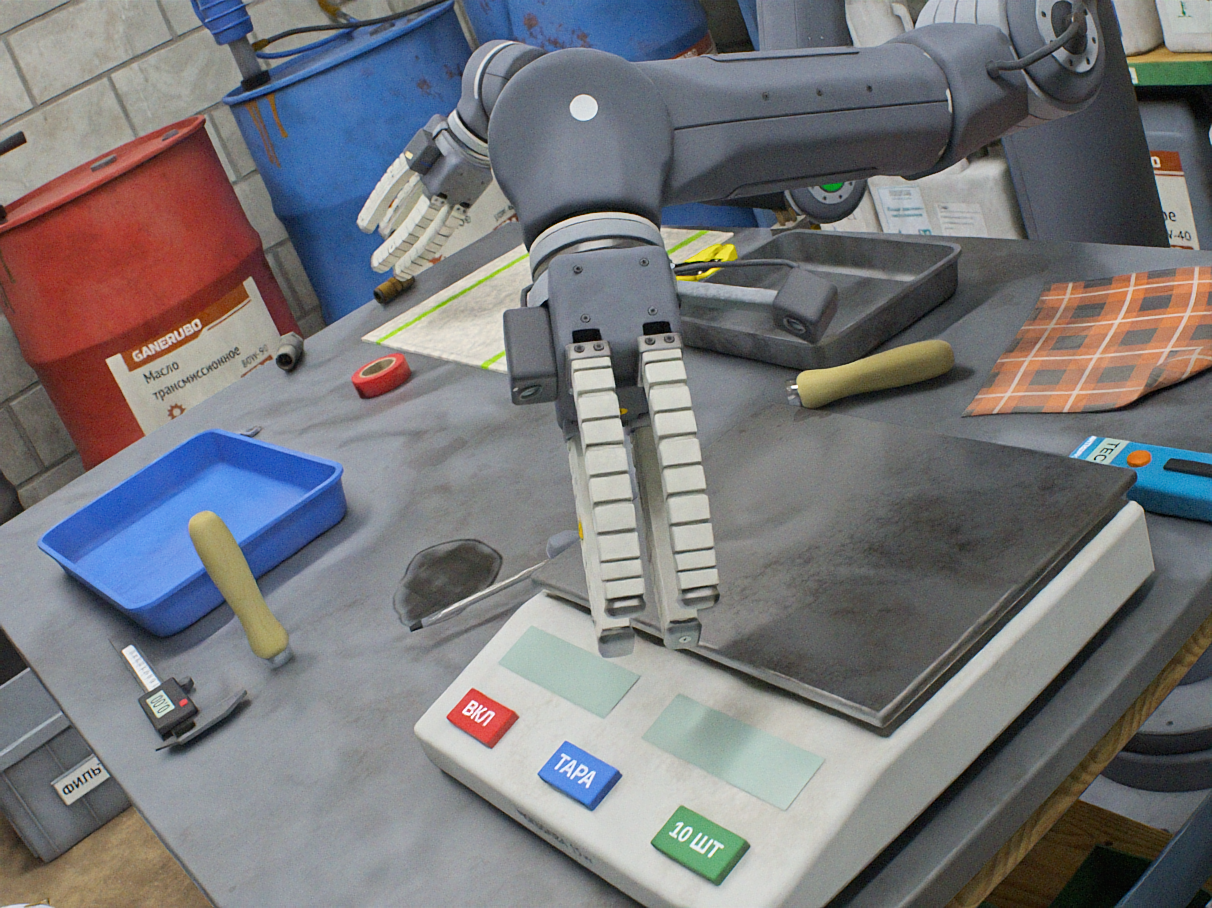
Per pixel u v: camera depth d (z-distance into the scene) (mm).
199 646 995
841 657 595
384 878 679
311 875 702
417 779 748
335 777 778
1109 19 1281
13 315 2712
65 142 3190
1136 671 616
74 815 2461
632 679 669
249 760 827
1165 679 638
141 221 2622
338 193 2962
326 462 1116
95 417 2757
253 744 843
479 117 1373
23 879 2423
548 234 627
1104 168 1322
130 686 977
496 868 656
